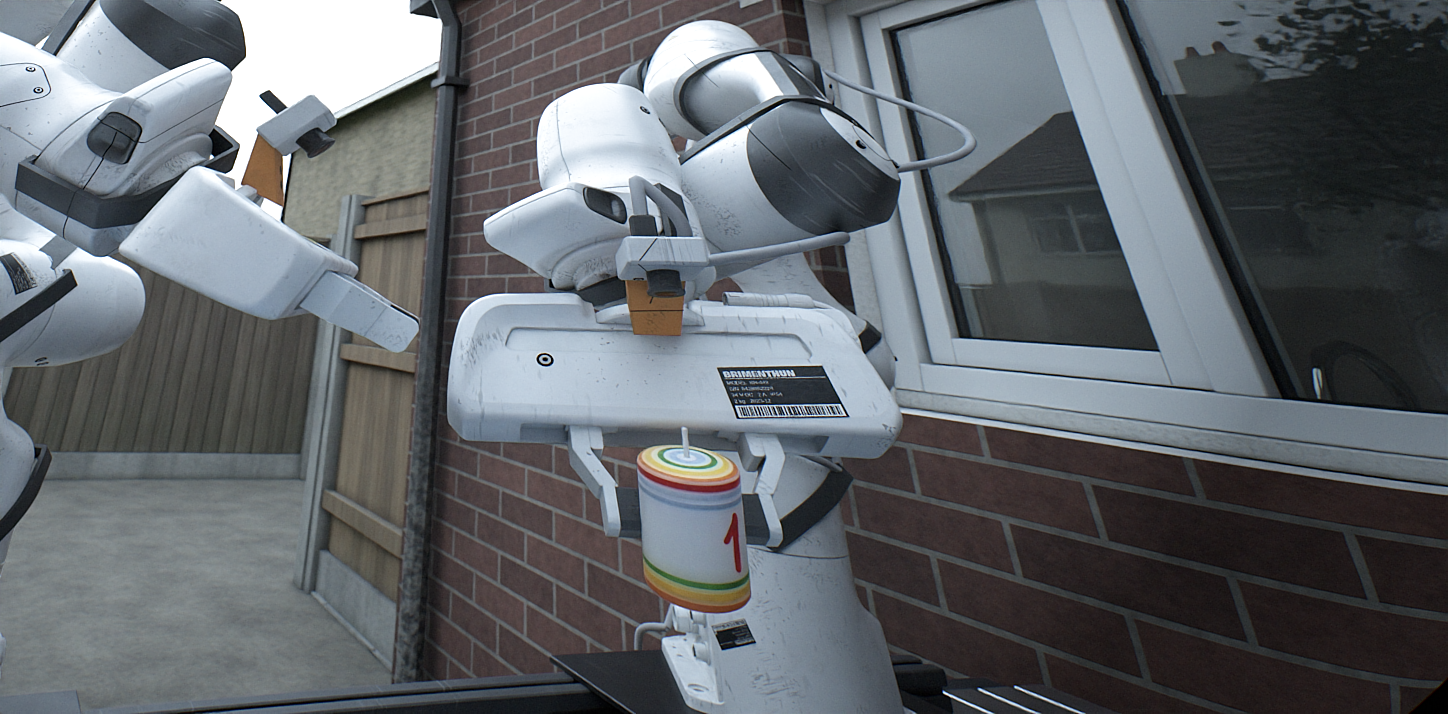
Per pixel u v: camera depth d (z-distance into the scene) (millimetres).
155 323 5542
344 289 364
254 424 5498
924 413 1291
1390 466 924
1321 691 842
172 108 380
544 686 759
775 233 522
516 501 2007
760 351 421
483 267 2449
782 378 405
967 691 933
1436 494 817
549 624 1798
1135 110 1209
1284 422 1001
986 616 1108
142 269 5651
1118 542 1011
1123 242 1195
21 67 431
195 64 411
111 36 507
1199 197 1140
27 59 439
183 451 5288
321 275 368
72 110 415
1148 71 1231
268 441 5478
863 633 734
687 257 394
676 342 428
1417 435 914
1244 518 926
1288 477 906
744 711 709
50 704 658
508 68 2666
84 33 517
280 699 699
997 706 901
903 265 1460
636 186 435
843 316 448
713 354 421
